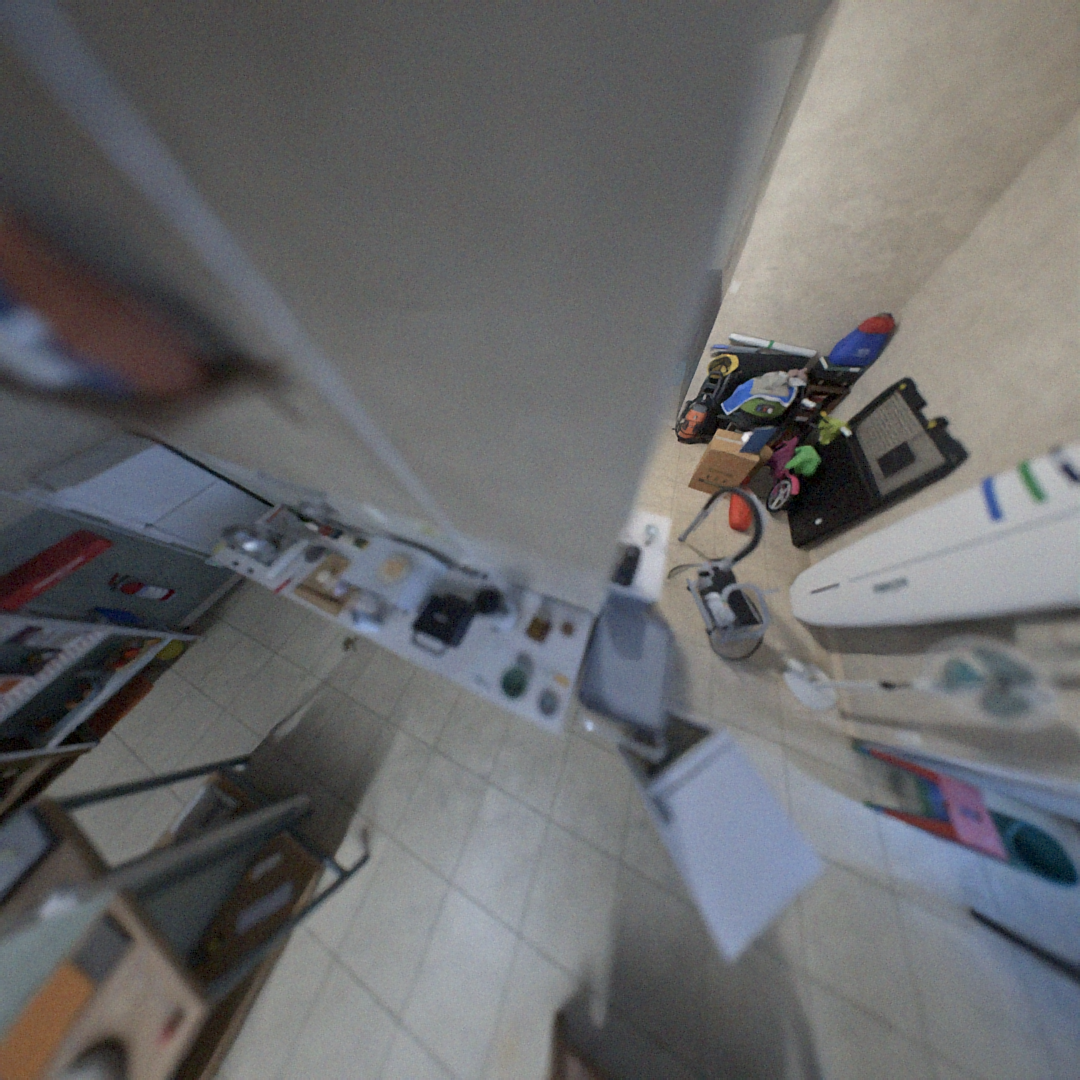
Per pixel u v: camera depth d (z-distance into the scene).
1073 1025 1.106
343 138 0.236
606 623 1.414
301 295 0.393
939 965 1.208
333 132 0.235
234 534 1.550
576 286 0.264
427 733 1.867
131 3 0.215
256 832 1.434
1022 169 1.569
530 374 0.364
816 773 1.597
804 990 1.199
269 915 1.327
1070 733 0.948
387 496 1.034
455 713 1.923
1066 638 0.953
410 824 1.610
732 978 1.230
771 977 1.224
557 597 1.416
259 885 1.388
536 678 1.264
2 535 1.638
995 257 1.596
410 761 1.785
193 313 0.521
